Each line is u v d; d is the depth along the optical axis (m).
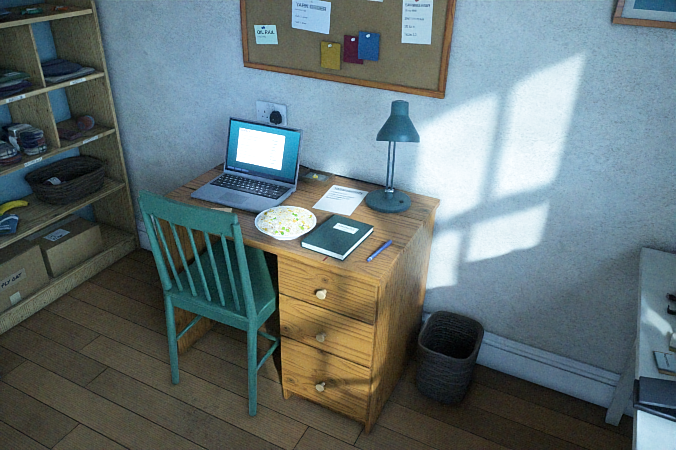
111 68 2.600
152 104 2.582
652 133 1.672
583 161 1.801
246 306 1.850
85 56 2.582
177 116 2.543
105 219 3.086
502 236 2.056
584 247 1.929
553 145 1.822
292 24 2.047
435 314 2.236
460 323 2.233
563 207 1.900
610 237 1.872
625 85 1.647
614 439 2.029
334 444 1.981
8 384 2.194
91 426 2.024
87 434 1.993
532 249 2.023
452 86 1.890
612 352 2.061
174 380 2.202
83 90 2.694
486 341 2.281
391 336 1.962
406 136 1.618
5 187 2.599
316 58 2.066
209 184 2.103
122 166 2.815
